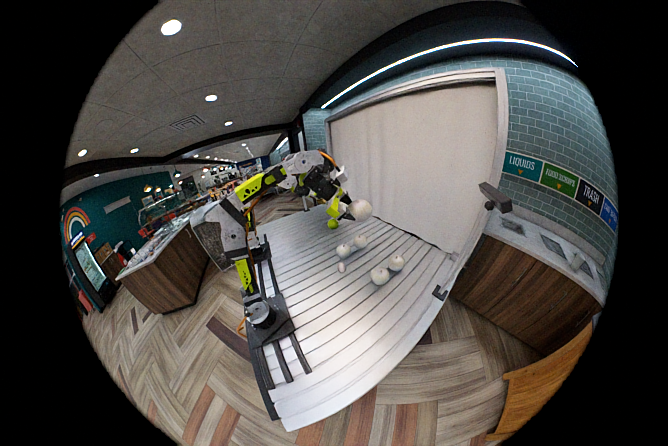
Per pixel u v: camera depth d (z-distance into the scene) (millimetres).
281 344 307
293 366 243
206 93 684
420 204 689
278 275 605
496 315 462
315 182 354
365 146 878
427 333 705
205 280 1281
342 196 450
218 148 3164
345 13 269
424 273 528
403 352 257
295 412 114
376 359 256
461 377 288
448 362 438
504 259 453
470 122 308
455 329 641
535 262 253
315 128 2395
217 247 1348
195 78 404
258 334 302
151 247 659
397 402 305
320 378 215
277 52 573
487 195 212
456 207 496
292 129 3192
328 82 1211
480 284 618
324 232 930
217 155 4125
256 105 1490
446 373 371
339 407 134
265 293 492
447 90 313
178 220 1443
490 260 546
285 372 215
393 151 707
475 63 352
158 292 536
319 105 2098
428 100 409
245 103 1301
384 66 902
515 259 382
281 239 893
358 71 1037
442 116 395
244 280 259
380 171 862
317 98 1539
